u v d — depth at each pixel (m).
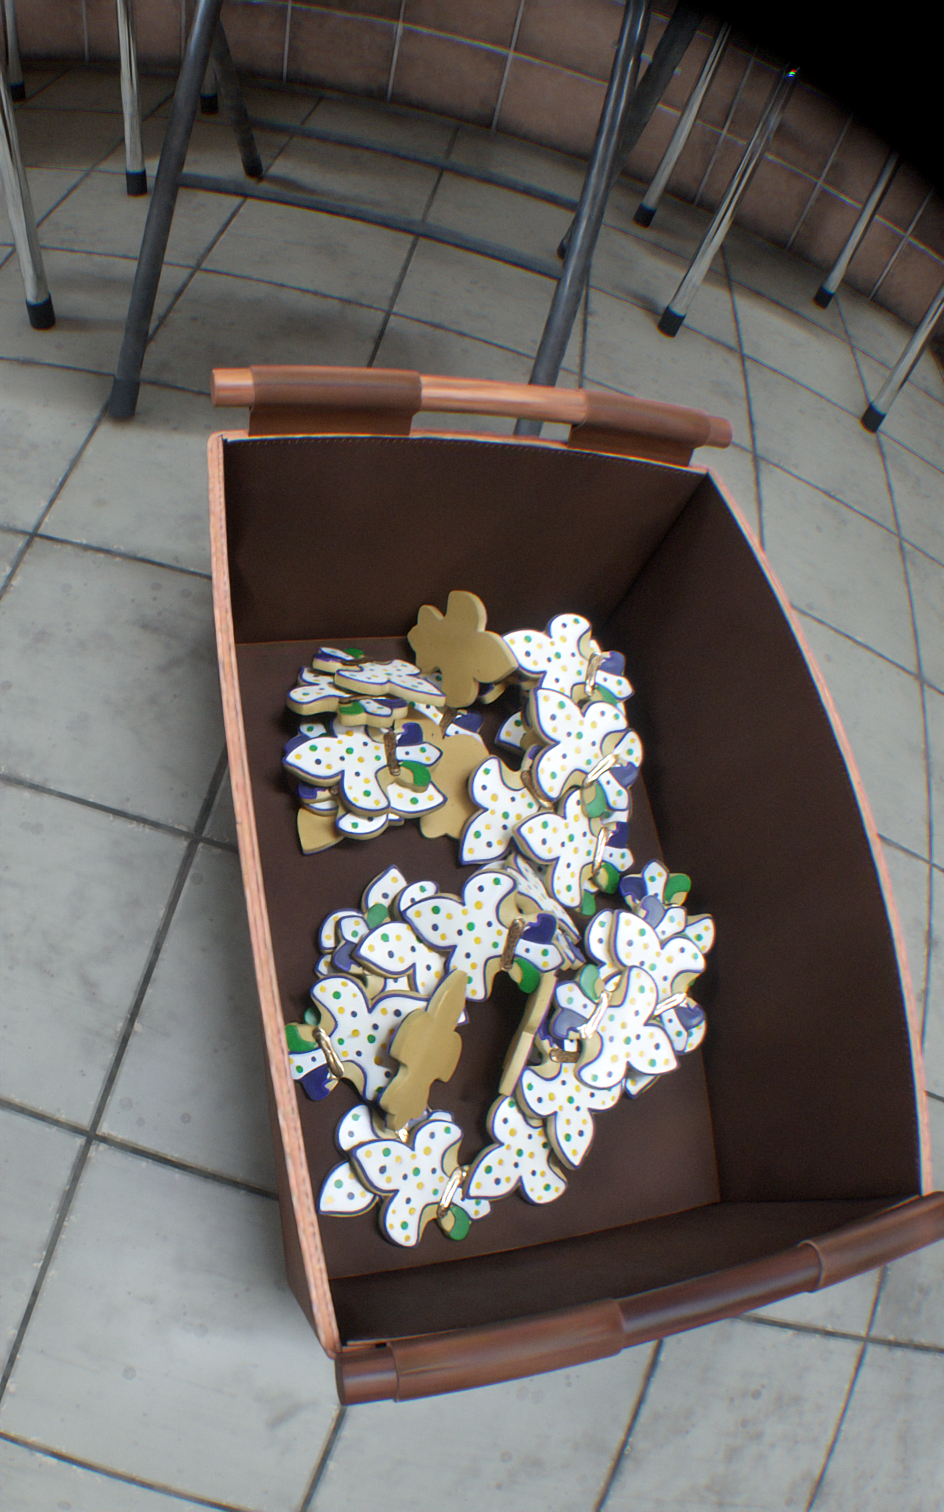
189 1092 0.573
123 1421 0.516
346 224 0.830
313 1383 0.523
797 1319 0.523
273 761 0.626
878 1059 0.396
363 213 0.557
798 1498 0.481
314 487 0.503
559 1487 0.497
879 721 0.658
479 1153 0.537
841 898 0.429
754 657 0.482
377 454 0.480
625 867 0.589
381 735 0.588
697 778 0.560
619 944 0.543
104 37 0.915
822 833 0.442
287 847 0.609
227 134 0.901
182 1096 0.573
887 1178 0.378
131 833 0.620
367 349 0.760
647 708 0.610
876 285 0.834
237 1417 0.517
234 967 0.595
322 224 0.829
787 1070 0.478
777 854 0.485
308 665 0.648
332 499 0.514
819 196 0.753
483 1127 0.559
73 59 0.966
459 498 0.517
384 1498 0.500
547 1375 0.521
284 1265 0.544
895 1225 0.309
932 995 0.589
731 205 0.599
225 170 0.866
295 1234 0.385
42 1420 0.515
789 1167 0.469
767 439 0.754
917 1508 0.465
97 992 0.590
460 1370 0.304
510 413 0.445
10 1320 0.533
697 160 0.812
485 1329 0.315
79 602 0.671
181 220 0.827
